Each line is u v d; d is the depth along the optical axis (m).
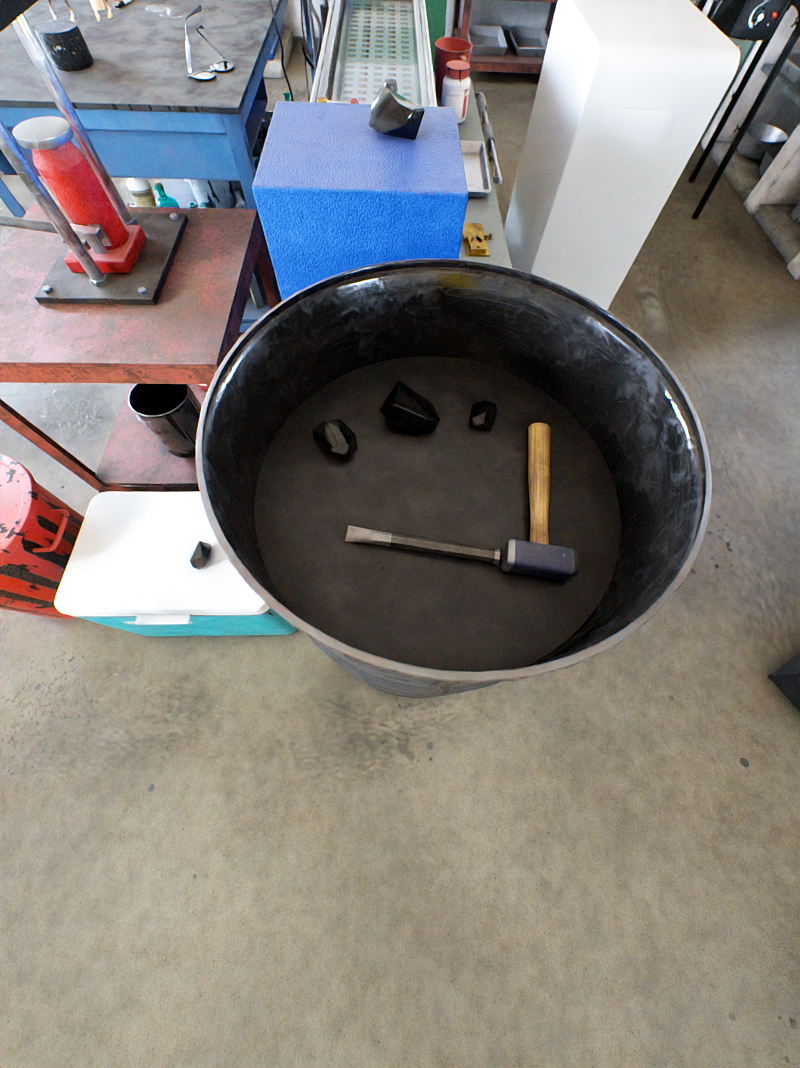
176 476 1.267
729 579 1.309
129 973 0.860
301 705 1.103
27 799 0.988
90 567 0.906
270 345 0.538
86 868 0.935
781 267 2.080
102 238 0.854
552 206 1.277
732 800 1.040
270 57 2.815
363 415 0.666
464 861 0.966
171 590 0.890
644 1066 0.827
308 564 0.549
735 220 2.262
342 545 0.563
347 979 0.869
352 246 0.602
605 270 1.476
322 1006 0.849
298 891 0.931
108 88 0.954
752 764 1.077
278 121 0.613
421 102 0.964
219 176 1.110
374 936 0.901
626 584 0.487
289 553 0.555
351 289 0.574
